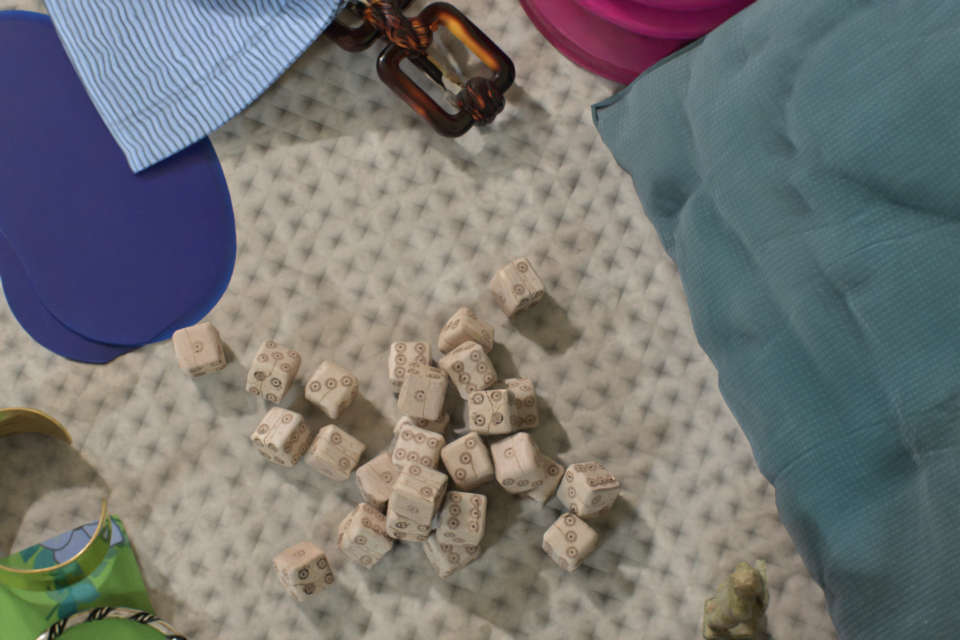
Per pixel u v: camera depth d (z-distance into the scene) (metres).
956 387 0.690
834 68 0.706
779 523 0.809
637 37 0.846
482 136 0.858
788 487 0.756
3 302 0.831
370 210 0.846
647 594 0.799
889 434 0.715
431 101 0.840
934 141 0.679
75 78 0.859
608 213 0.848
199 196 0.845
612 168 0.854
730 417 0.822
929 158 0.681
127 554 0.799
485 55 0.849
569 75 0.867
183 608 0.793
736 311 0.755
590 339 0.831
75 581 0.788
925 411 0.698
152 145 0.847
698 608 0.797
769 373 0.746
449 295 0.835
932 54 0.674
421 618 0.794
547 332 0.831
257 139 0.855
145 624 0.786
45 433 0.810
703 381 0.826
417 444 0.787
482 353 0.799
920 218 0.693
